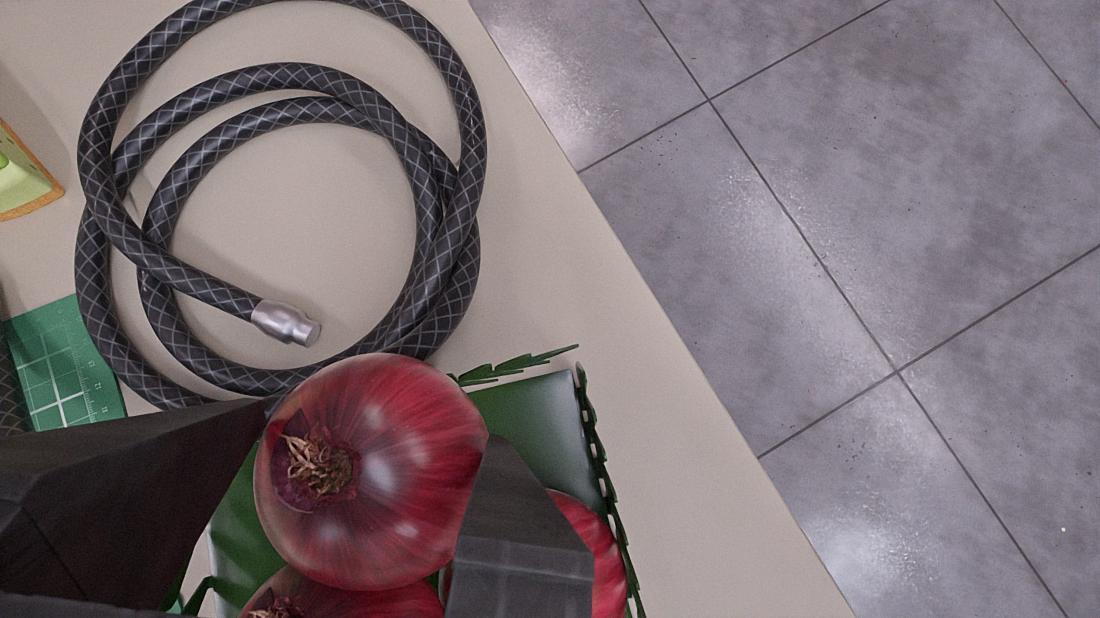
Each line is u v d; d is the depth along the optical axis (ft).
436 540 0.622
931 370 3.523
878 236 3.677
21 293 1.078
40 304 1.074
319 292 1.075
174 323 1.025
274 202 1.107
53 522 0.369
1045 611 3.276
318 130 1.133
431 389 0.659
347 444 0.594
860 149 3.784
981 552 3.335
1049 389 3.498
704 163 3.774
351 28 1.173
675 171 3.765
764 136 3.805
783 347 3.555
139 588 0.472
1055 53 3.897
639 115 3.838
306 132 1.132
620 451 1.019
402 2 1.135
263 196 1.109
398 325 0.964
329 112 1.094
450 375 0.809
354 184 1.112
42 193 1.077
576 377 1.043
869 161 3.768
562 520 0.416
